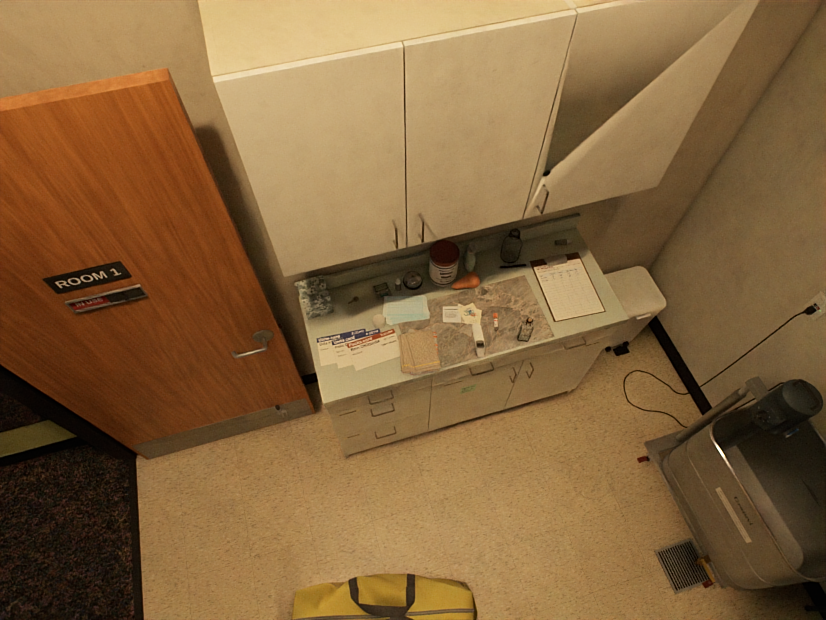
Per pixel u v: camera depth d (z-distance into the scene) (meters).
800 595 2.569
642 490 2.814
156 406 2.429
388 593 2.317
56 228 1.449
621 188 1.826
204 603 2.567
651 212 2.647
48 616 2.544
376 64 1.170
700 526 2.460
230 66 1.120
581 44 1.282
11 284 1.570
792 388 1.999
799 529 2.454
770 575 2.106
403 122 1.324
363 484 2.837
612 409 3.033
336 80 1.175
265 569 2.638
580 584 2.598
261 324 2.120
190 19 1.296
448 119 1.357
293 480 2.849
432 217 1.664
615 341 3.151
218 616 2.540
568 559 2.653
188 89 1.441
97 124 1.238
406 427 2.709
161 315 1.891
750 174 2.296
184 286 1.797
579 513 2.759
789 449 2.387
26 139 1.219
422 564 2.645
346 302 2.324
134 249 1.594
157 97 1.225
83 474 2.871
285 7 1.223
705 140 2.285
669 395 3.073
